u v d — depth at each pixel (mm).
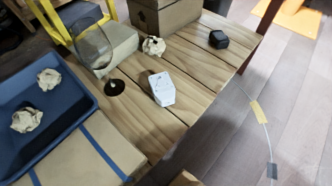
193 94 441
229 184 540
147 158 340
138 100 436
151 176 574
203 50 542
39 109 423
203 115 712
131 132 384
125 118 406
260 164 573
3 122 387
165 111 414
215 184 544
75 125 330
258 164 574
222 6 800
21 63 973
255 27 1104
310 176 533
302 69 854
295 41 1010
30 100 443
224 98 758
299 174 539
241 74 827
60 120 401
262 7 1272
